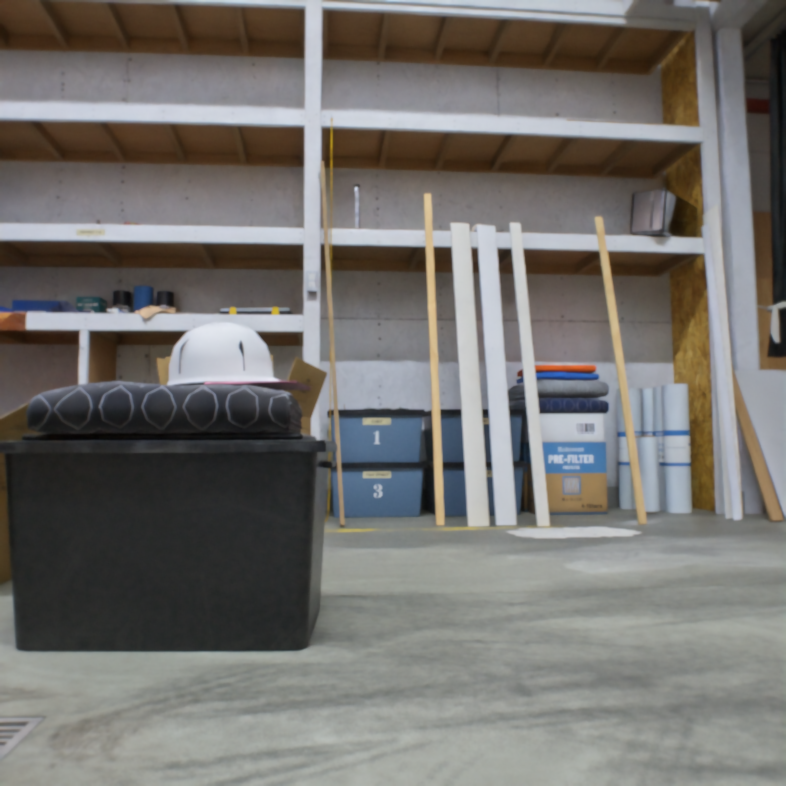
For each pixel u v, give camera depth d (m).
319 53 4.180
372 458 4.227
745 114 4.380
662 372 4.923
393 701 1.140
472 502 3.698
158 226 4.024
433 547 2.919
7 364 4.529
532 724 1.038
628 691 1.174
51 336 4.529
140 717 1.069
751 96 5.136
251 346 1.661
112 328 3.961
